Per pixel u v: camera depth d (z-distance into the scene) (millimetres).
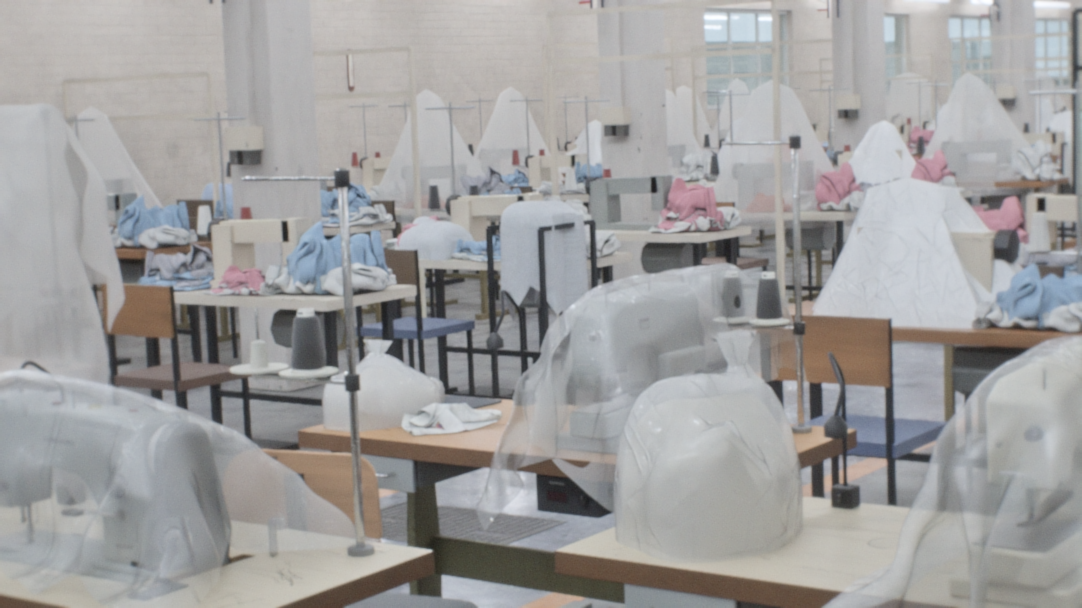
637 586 3028
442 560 4573
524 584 4428
